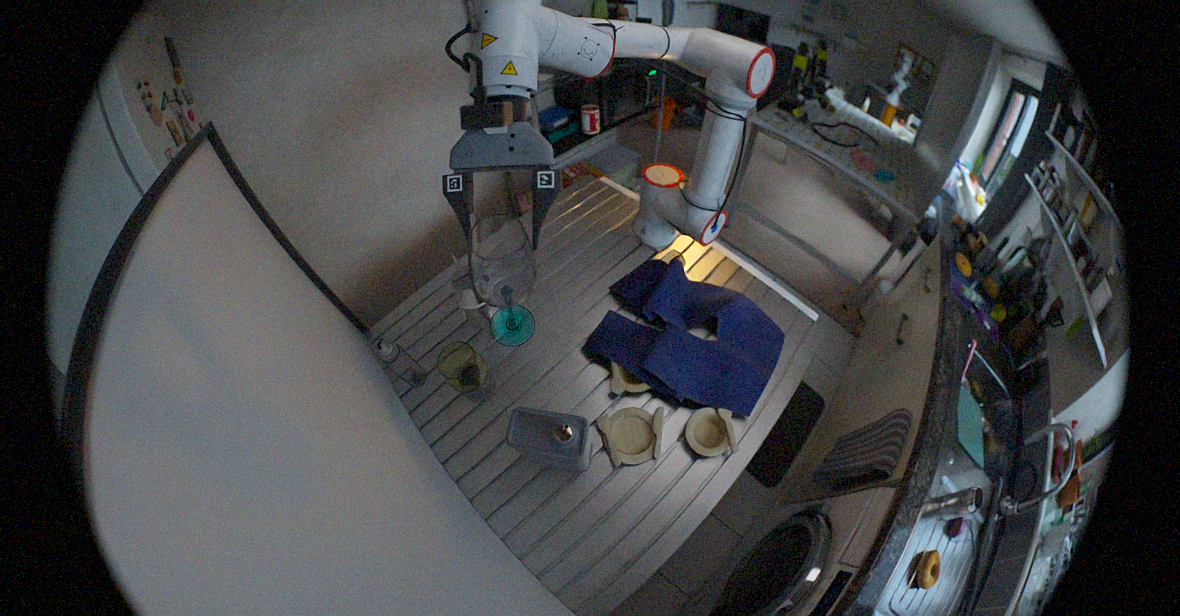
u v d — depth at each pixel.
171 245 0.149
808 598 0.474
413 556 0.293
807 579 0.505
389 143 1.113
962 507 0.308
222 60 0.368
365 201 1.185
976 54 0.406
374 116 0.989
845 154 1.282
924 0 1.140
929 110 1.213
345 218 1.153
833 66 3.278
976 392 0.589
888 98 2.374
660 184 0.857
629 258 1.011
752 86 0.511
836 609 0.353
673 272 0.862
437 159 1.335
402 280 1.585
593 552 0.596
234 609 0.051
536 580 0.552
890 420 0.642
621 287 0.912
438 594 0.264
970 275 0.724
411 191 1.336
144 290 0.096
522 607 0.391
